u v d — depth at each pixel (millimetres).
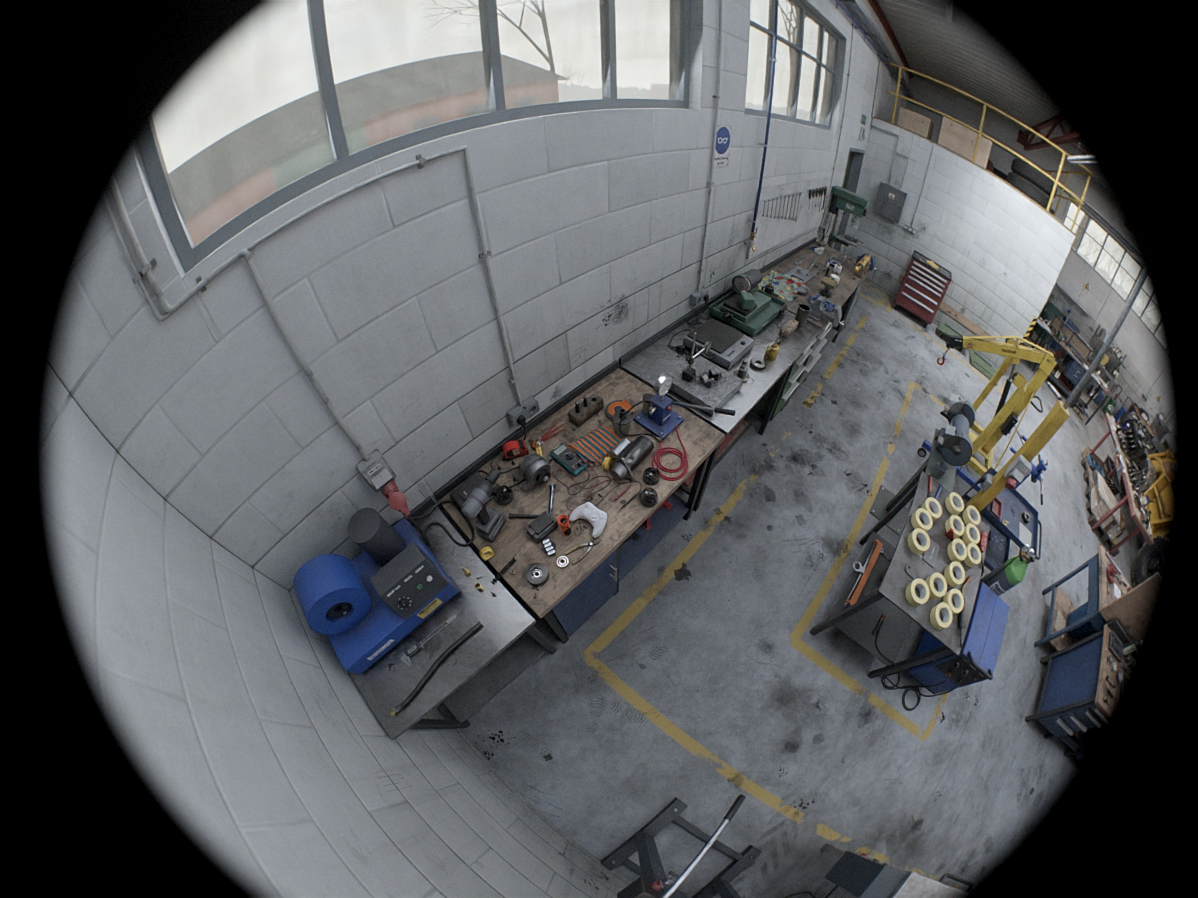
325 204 677
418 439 1449
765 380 2148
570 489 1726
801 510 2626
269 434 911
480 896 531
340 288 880
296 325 827
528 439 1913
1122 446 1686
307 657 1001
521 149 1011
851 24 1423
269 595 1031
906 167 3186
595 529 1570
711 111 1426
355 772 707
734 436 2931
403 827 638
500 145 950
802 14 1211
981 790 996
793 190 2540
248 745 412
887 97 3042
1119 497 2145
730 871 1143
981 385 3553
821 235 3772
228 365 696
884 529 2477
